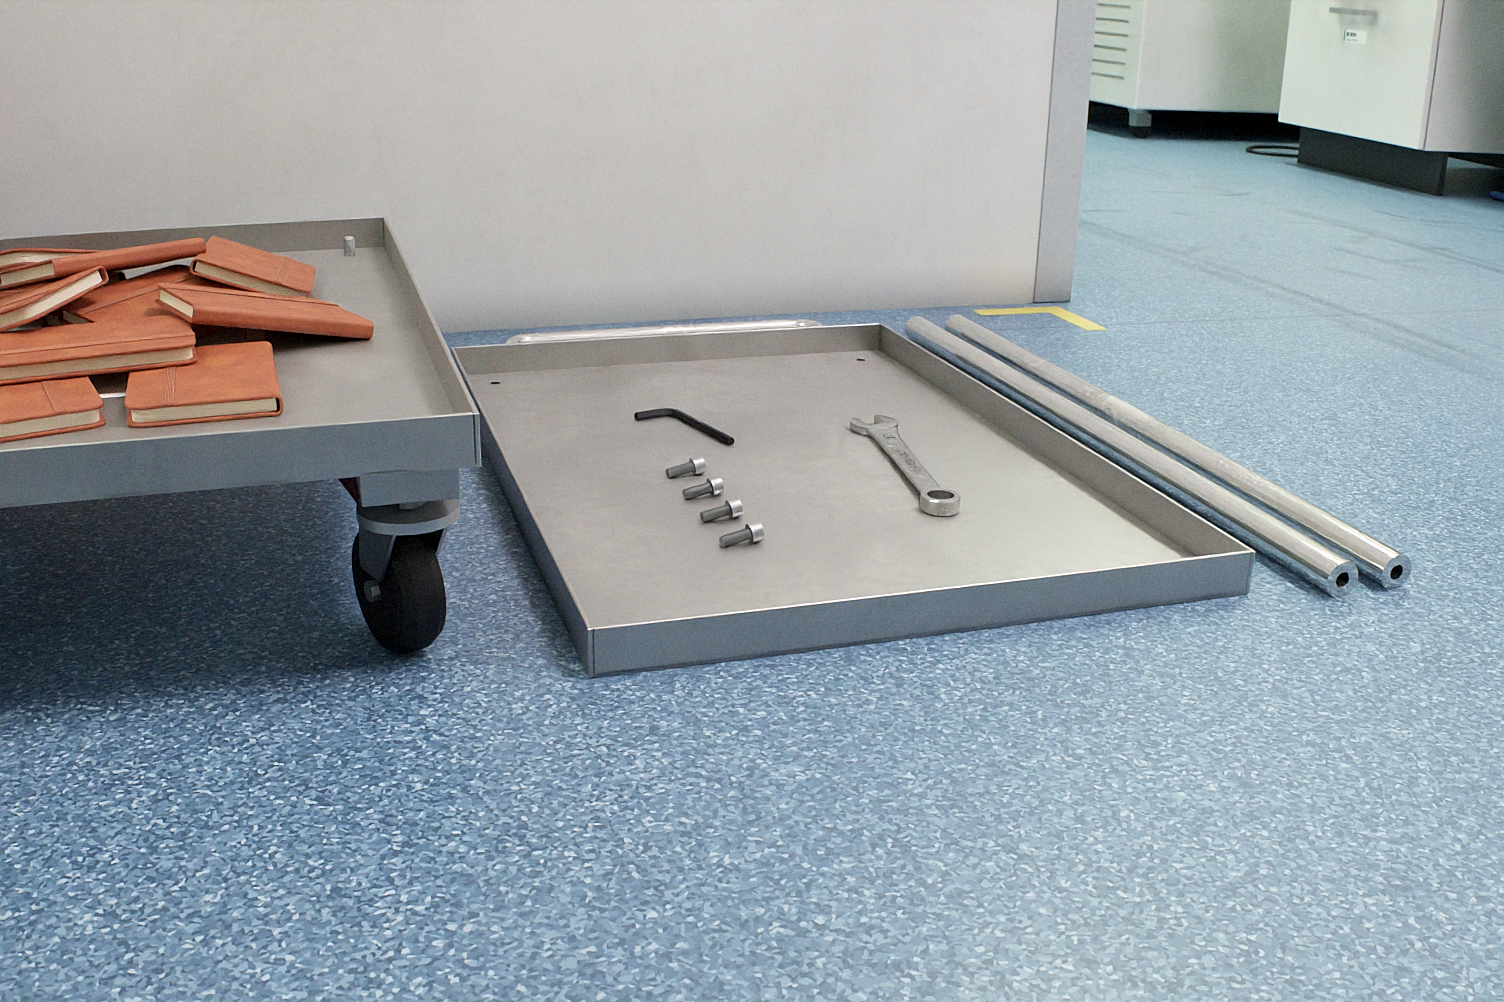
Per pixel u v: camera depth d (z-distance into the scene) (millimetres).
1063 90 1554
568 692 743
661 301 1503
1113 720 727
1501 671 783
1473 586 897
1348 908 577
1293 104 3006
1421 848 618
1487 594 886
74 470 646
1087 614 845
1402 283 1848
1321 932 562
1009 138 1557
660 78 1418
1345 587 877
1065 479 1062
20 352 793
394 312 1004
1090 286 1739
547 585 861
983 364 1301
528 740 696
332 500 995
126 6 1242
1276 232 2189
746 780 667
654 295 1498
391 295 1055
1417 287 1827
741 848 615
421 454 696
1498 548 961
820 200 1517
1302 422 1229
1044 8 1514
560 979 531
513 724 710
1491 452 1167
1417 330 1588
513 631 808
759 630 779
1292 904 580
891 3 1462
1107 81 3449
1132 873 601
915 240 1567
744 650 780
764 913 573
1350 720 729
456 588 861
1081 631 825
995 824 636
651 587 863
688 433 1143
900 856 612
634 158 1440
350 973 529
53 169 1272
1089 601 842
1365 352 1478
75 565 877
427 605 746
